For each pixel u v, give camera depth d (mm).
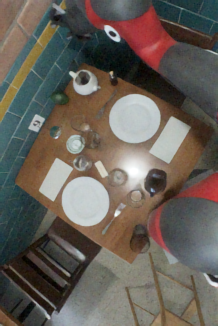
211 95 232
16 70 566
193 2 774
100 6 279
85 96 865
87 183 832
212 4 739
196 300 1140
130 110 816
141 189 808
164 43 333
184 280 1454
